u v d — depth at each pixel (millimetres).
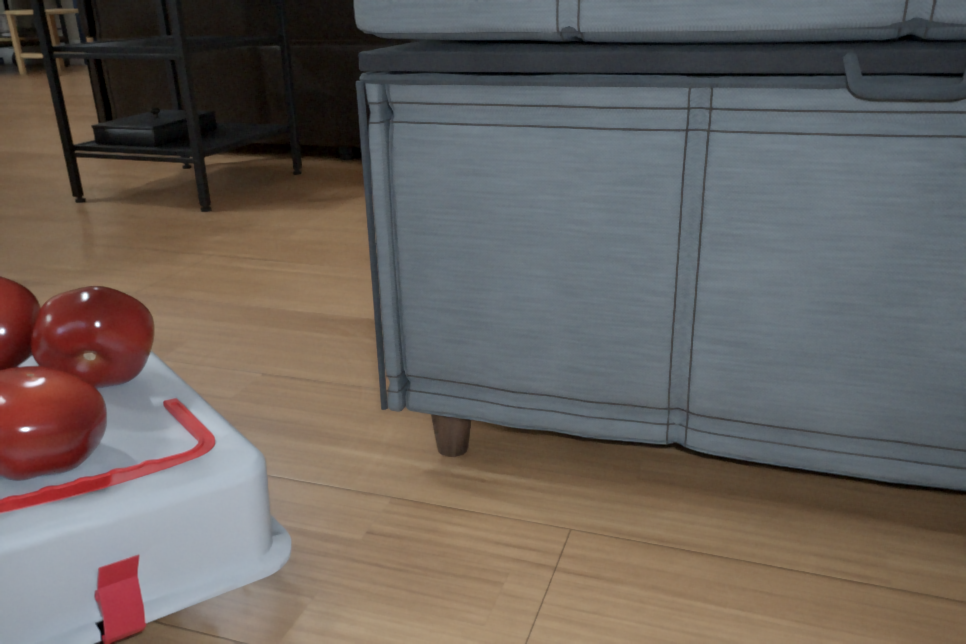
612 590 628
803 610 604
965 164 556
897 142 563
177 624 607
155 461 597
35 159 2292
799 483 753
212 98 2215
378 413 895
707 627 591
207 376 991
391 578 647
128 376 690
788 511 715
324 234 1543
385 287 730
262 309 1192
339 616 610
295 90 2126
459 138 664
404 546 683
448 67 642
